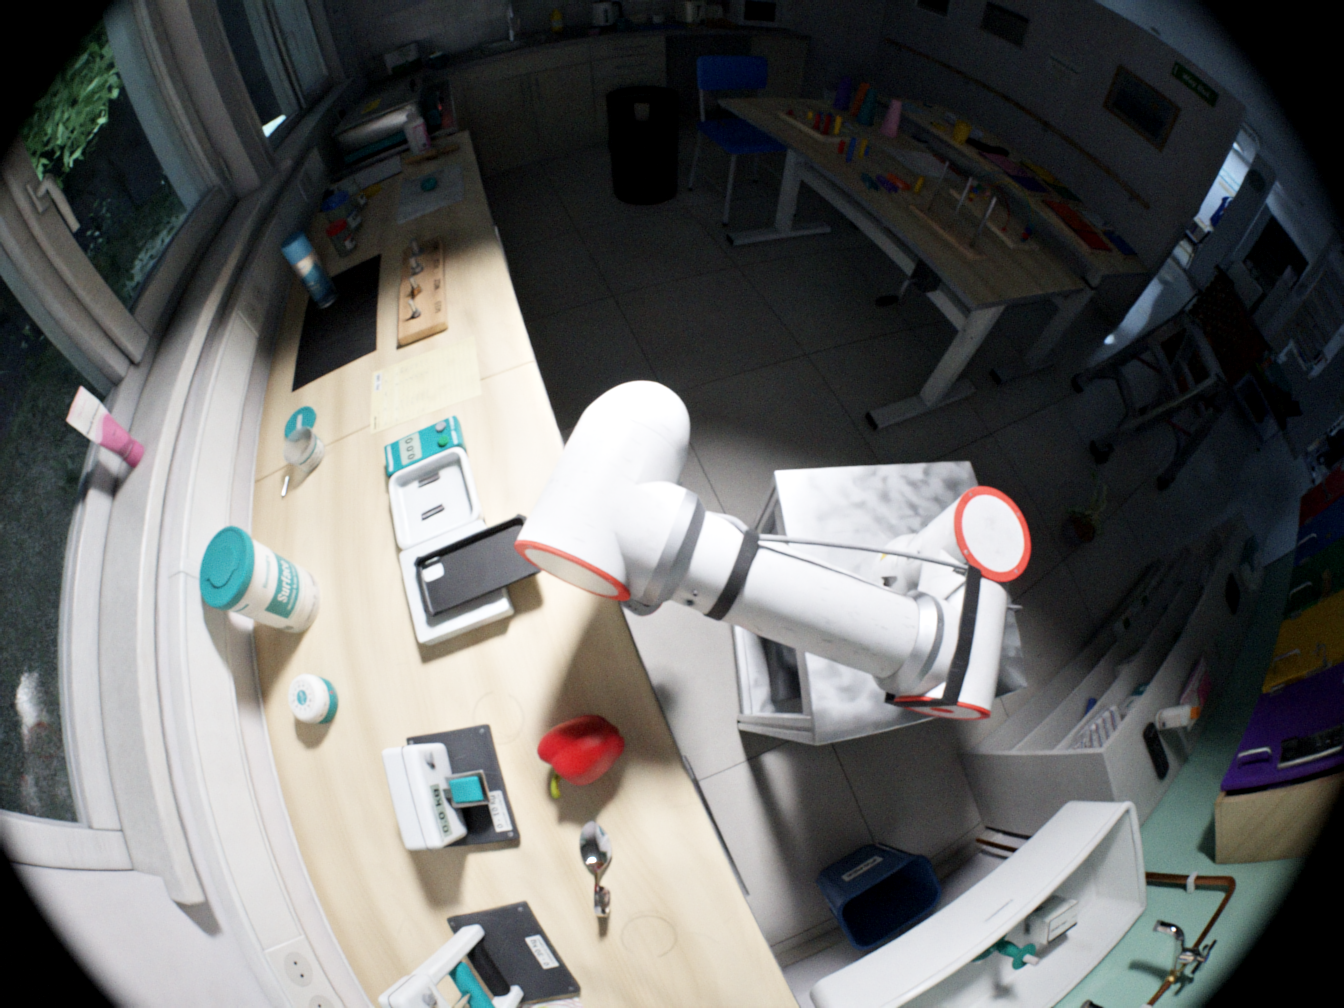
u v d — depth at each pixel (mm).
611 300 1903
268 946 221
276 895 294
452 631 540
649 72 2173
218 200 623
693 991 360
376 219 1024
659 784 489
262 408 737
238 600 414
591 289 1939
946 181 1209
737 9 1924
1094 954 249
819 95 3045
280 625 509
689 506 416
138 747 226
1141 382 1829
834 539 676
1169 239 1305
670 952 389
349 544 616
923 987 299
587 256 2049
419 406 720
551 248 2090
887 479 718
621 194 2235
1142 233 1490
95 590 284
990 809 974
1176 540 1386
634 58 2052
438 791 418
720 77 1696
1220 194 2089
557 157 2594
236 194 725
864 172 1170
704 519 425
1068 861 358
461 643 559
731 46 2280
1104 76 1025
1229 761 343
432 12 1576
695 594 412
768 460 1564
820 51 2607
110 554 318
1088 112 1341
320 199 1155
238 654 498
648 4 2017
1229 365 1321
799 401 1669
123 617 285
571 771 433
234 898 229
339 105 1357
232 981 142
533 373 742
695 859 447
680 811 474
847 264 2043
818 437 1603
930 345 1817
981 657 395
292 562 550
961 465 730
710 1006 347
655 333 1813
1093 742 697
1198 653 615
